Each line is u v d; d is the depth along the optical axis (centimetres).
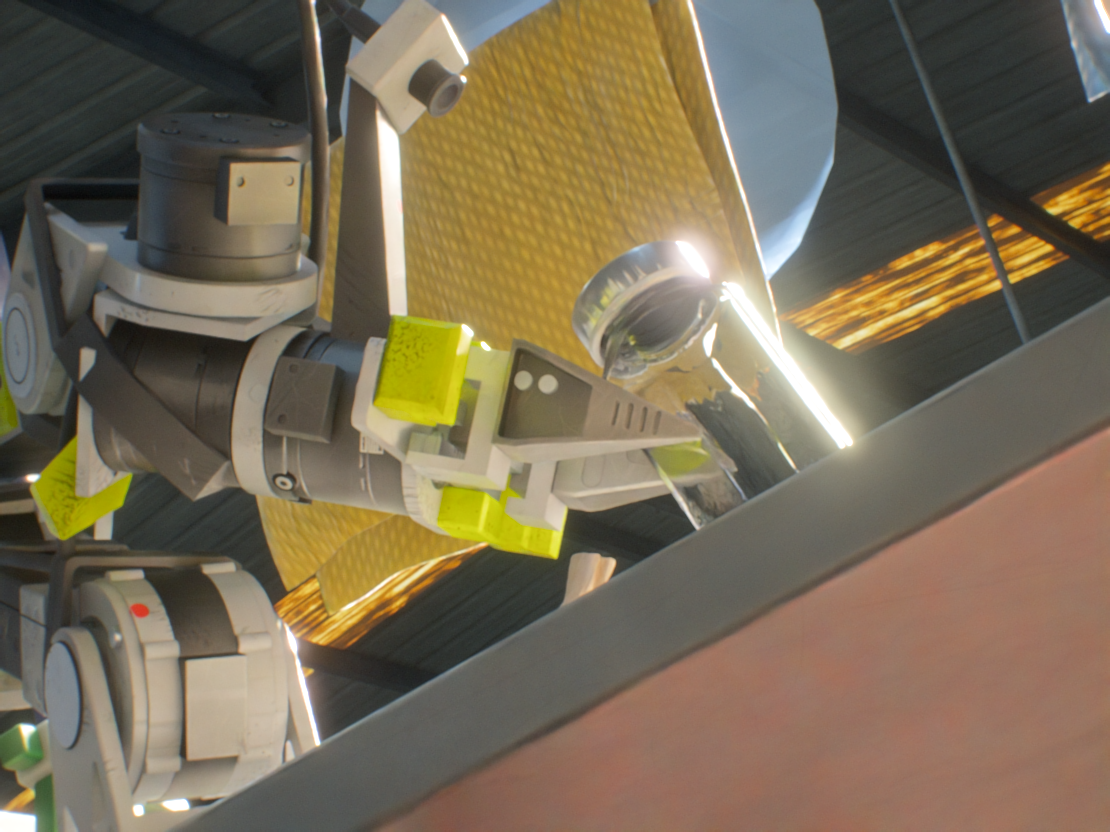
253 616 114.4
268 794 86.2
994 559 79.6
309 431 106.5
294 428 106.7
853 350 1471.8
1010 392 76.2
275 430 107.1
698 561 80.1
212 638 113.3
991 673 86.7
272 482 109.0
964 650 84.6
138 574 115.0
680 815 89.6
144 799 114.6
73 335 110.3
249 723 113.7
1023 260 1418.1
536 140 148.3
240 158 106.5
